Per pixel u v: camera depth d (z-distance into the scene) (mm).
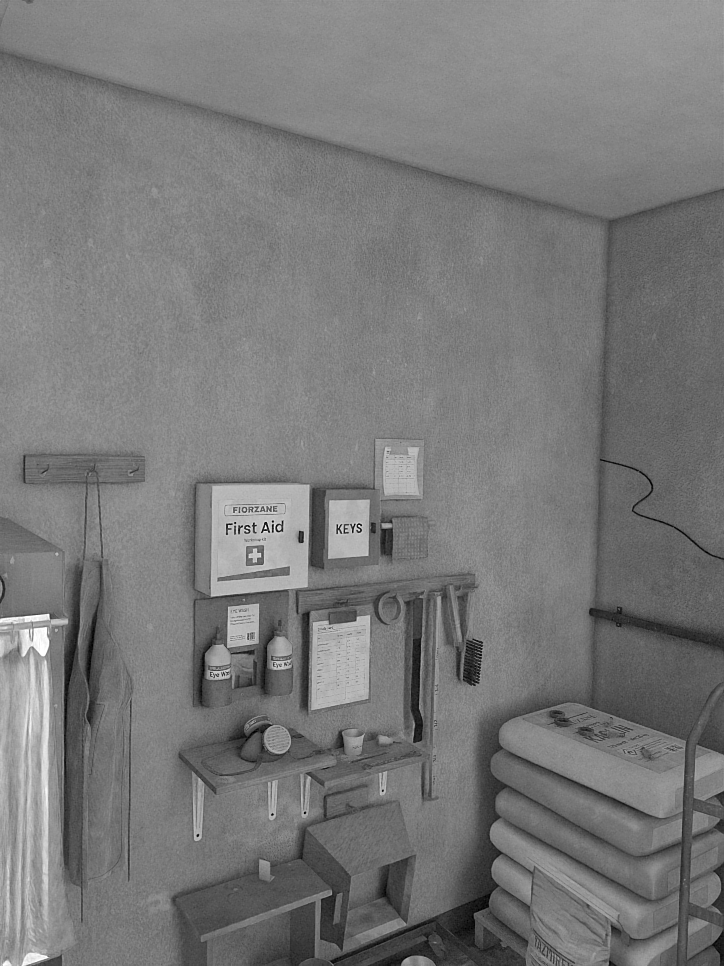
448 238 2601
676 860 2224
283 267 2259
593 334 3033
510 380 2793
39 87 1867
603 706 3086
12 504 1878
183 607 2137
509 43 1729
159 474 2080
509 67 1838
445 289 2604
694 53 1755
